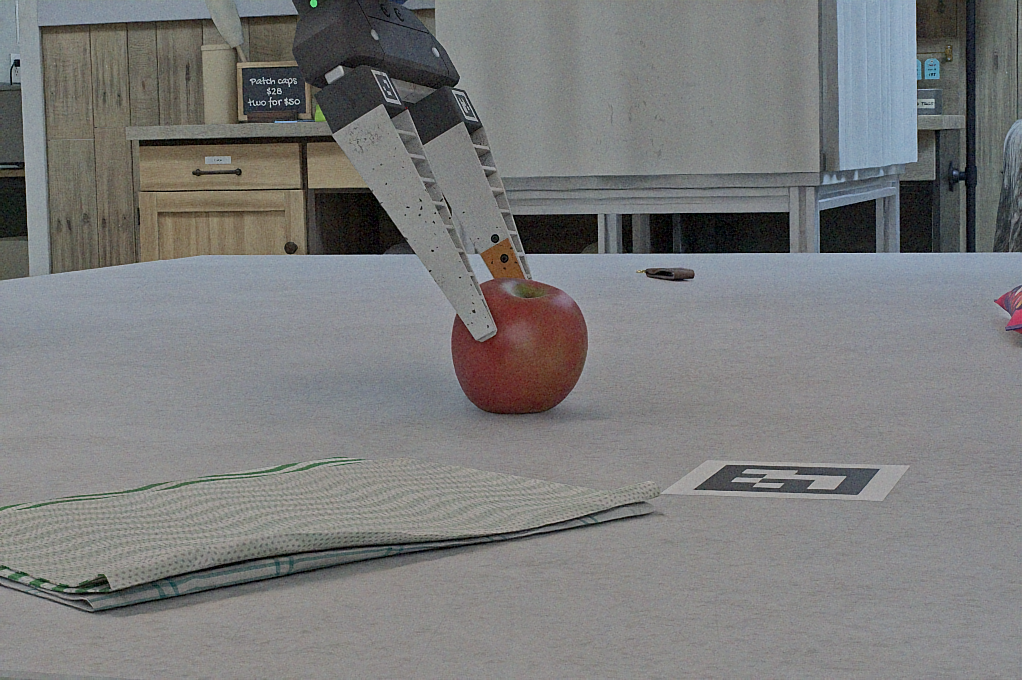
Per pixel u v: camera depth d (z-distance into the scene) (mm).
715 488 807
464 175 1096
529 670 538
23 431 1017
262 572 651
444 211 1020
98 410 1092
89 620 606
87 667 551
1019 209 3186
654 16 3186
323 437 973
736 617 592
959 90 4945
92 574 649
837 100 3127
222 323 1612
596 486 819
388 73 1055
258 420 1038
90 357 1371
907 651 549
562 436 959
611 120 3212
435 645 567
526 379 1018
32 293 1998
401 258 2460
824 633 570
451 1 3295
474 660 549
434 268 1011
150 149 5191
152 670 546
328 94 1007
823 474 834
